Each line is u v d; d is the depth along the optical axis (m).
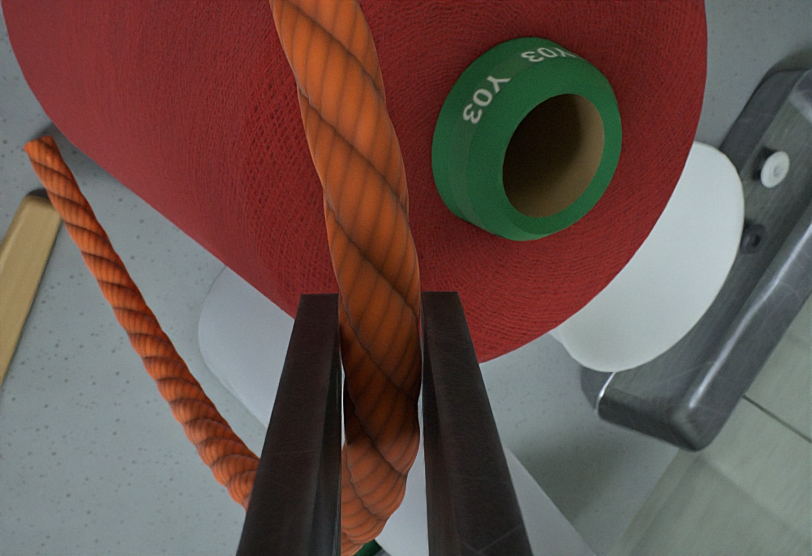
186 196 0.175
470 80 0.155
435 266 0.171
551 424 0.476
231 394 0.357
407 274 0.094
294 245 0.151
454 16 0.149
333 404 0.089
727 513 0.545
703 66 0.182
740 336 0.525
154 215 0.307
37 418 0.317
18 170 0.277
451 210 0.169
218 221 0.165
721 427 0.522
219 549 0.389
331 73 0.088
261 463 0.068
